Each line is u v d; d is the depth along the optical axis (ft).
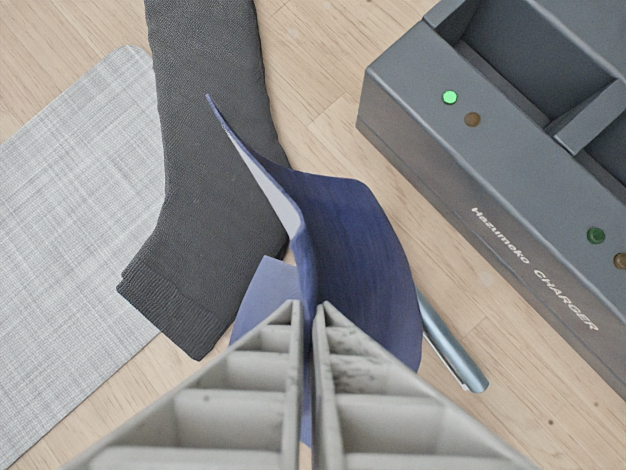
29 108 0.867
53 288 0.793
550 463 0.686
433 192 0.693
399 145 0.659
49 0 0.903
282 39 0.843
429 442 0.199
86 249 0.799
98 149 0.829
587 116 0.523
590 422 0.690
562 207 0.508
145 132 0.826
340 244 0.521
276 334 0.273
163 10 0.816
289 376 0.210
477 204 0.579
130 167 0.818
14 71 0.883
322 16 0.844
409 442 0.198
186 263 0.724
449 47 0.552
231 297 0.715
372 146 0.793
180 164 0.754
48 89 0.870
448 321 0.733
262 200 0.730
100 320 0.775
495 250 0.651
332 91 0.817
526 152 0.522
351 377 0.235
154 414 0.177
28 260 0.805
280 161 0.747
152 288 0.723
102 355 0.765
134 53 0.855
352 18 0.838
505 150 0.525
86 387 0.758
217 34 0.799
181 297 0.716
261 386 0.236
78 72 0.870
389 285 0.551
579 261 0.497
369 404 0.190
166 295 0.719
